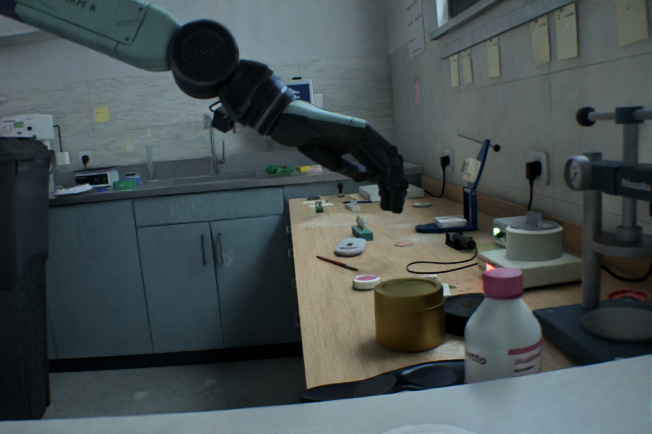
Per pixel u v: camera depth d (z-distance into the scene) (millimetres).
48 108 2967
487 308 450
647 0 850
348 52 3048
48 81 2943
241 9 2967
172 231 2512
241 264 2560
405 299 707
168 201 2490
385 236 1497
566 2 1095
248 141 3085
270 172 2584
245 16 2975
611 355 581
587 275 729
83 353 2571
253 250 2554
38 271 2135
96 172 2784
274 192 2520
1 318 1798
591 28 1037
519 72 1408
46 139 2849
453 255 1225
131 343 2581
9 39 2753
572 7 1089
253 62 553
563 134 1209
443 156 2107
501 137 1582
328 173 2524
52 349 2556
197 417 387
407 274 1101
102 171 2827
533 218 973
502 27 1448
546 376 404
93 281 2520
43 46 2910
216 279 2577
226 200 2509
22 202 1868
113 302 2543
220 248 2504
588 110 702
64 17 512
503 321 437
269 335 2624
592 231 716
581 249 1136
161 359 2672
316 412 385
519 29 1374
